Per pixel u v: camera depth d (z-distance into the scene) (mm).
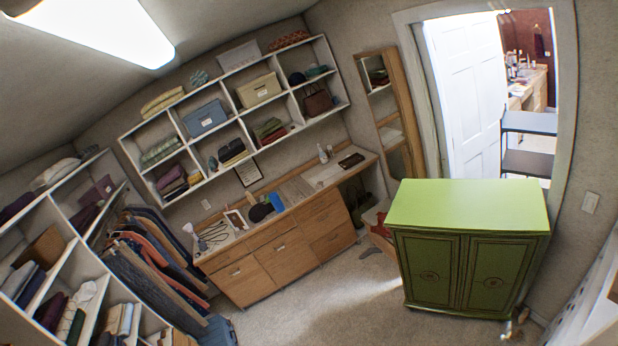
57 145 1372
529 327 1124
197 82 1838
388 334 1701
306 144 2686
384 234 2100
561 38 506
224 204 2537
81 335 665
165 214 2312
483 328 1346
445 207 1212
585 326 277
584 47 445
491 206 1057
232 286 2254
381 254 2481
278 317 2252
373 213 2400
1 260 590
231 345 1913
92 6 287
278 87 2101
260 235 2197
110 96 1346
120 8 380
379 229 2184
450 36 1453
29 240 815
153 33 699
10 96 364
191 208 2408
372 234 2455
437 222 1155
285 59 2318
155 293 1403
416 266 1416
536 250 857
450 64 1535
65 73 548
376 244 2499
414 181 1507
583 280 697
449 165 1616
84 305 858
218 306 2622
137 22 515
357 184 3110
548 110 3049
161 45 883
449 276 1307
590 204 626
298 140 2637
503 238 949
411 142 1689
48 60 398
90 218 1225
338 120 2742
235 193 2548
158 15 668
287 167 2684
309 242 2429
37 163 1131
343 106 2364
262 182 2627
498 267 1053
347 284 2326
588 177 617
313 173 2619
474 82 1654
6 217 559
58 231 901
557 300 917
